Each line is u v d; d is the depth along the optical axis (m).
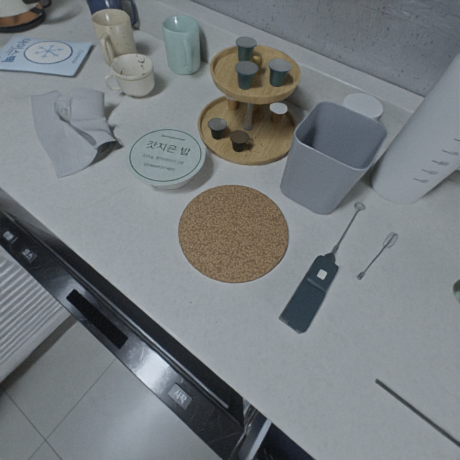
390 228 0.452
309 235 0.436
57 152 0.493
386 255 0.425
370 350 0.352
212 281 0.388
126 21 0.571
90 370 1.027
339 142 0.448
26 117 0.538
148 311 0.362
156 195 0.459
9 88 0.580
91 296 0.432
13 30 0.685
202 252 0.399
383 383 0.329
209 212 0.436
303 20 0.530
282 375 0.332
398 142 0.420
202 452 0.923
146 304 0.366
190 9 0.621
